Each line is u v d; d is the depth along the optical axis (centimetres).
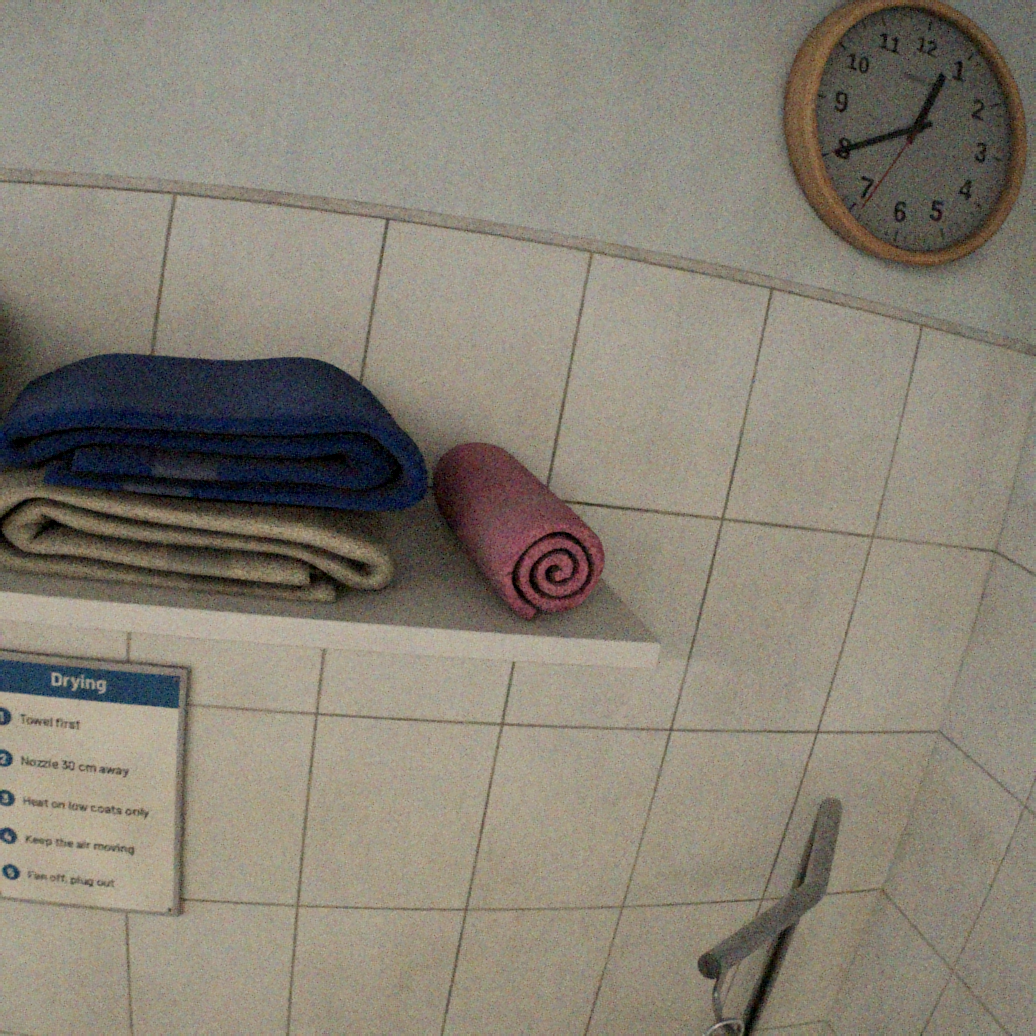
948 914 129.8
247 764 113.4
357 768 116.8
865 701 132.1
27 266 91.3
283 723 112.9
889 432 120.4
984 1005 119.6
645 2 97.8
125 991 119.1
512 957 131.2
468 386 106.4
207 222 94.7
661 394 111.8
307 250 98.1
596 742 123.5
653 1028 142.3
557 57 97.7
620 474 113.5
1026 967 113.8
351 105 94.6
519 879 127.2
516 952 131.1
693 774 128.6
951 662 134.1
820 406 117.0
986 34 102.1
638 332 109.0
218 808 114.2
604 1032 140.1
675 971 139.3
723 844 133.6
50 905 112.8
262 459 78.0
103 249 92.9
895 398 119.1
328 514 82.5
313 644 78.0
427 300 102.6
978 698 130.7
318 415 77.1
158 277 95.2
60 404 72.5
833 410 117.5
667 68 100.6
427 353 104.3
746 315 111.3
